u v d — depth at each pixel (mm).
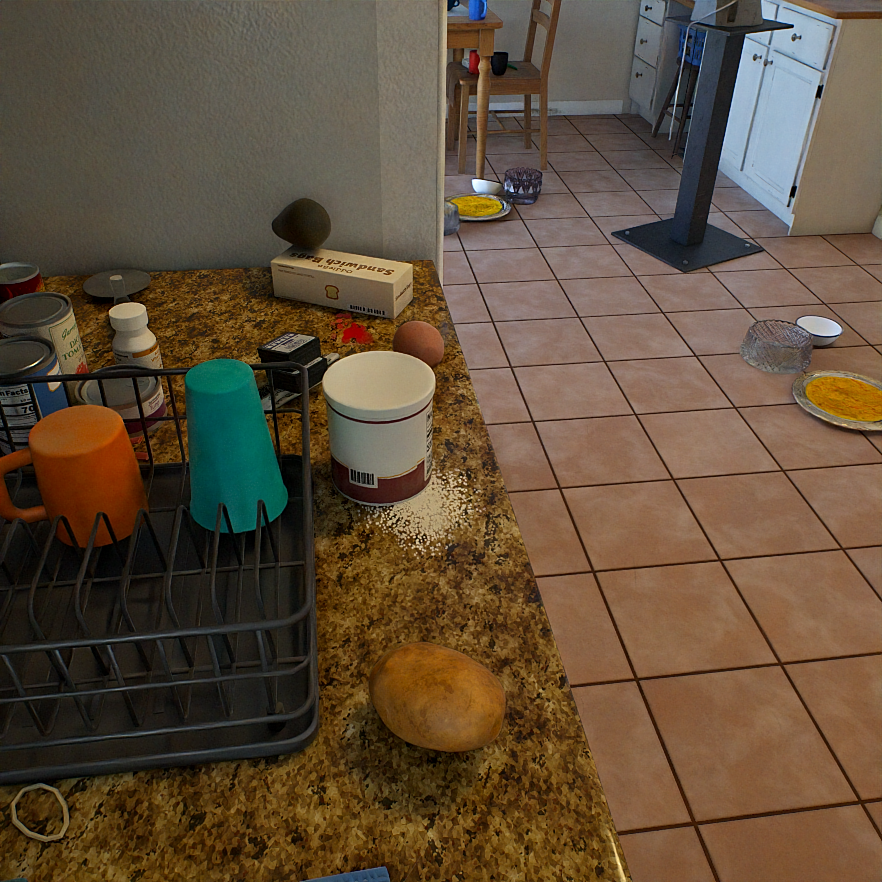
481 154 4141
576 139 4894
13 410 803
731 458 2408
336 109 1149
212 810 556
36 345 830
